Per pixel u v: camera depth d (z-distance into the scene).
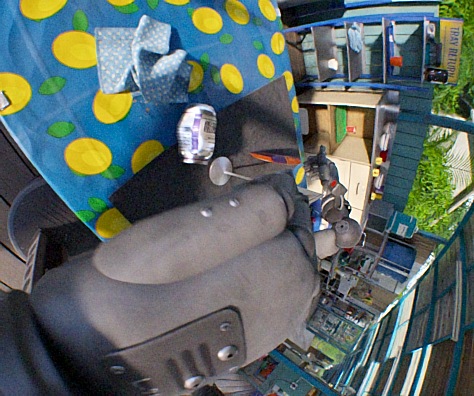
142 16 0.235
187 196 0.442
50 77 0.190
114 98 0.271
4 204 0.570
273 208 0.061
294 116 0.641
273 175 0.102
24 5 0.115
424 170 5.654
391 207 1.957
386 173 1.845
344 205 0.379
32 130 0.199
